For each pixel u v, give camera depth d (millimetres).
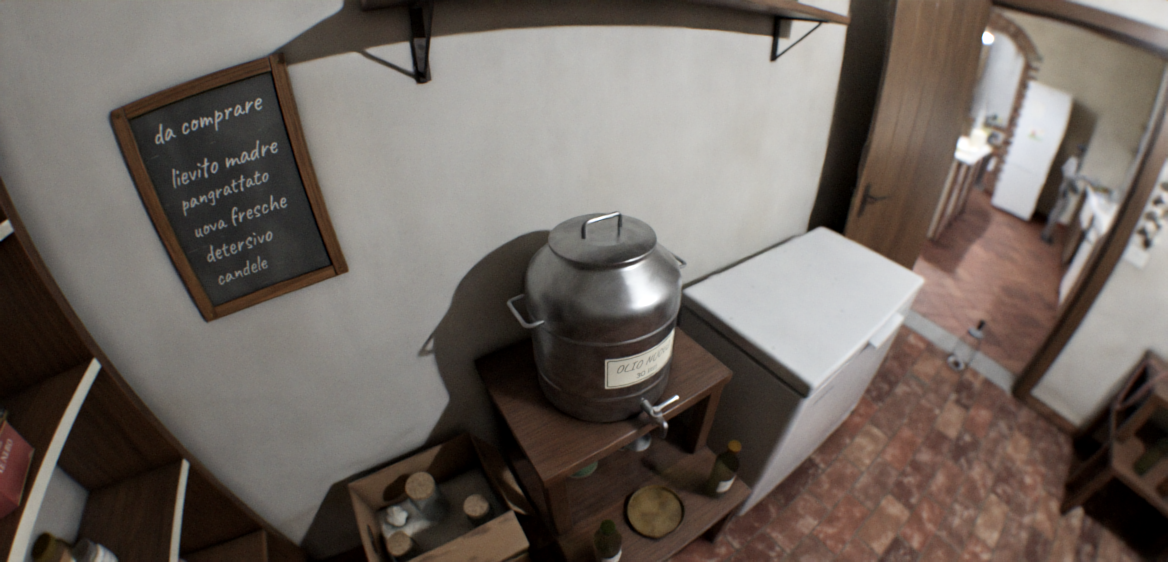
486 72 761
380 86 666
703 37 988
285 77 548
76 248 432
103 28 327
